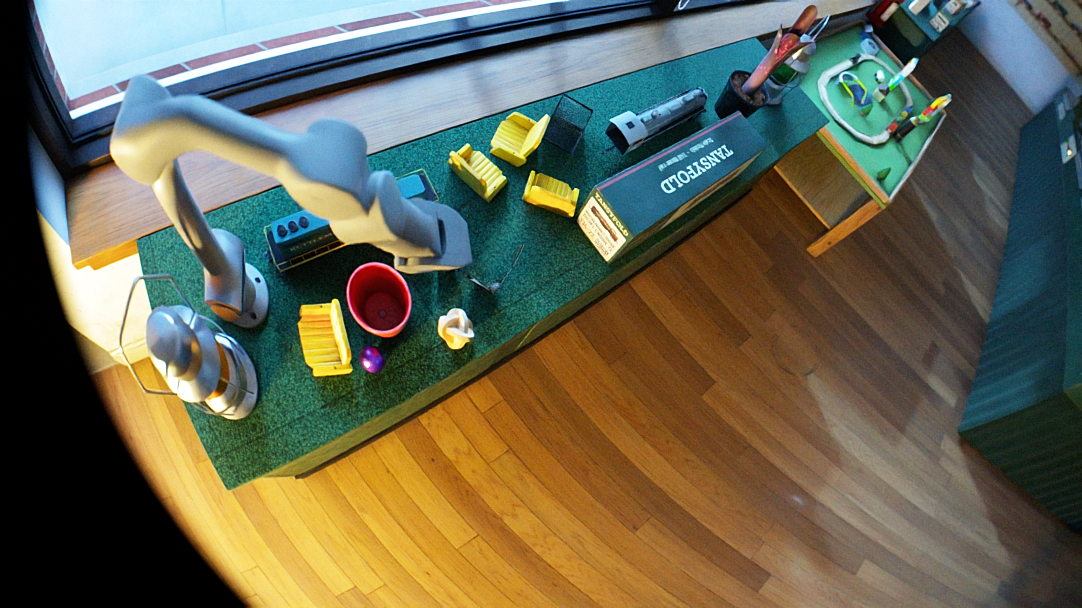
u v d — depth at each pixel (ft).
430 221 1.457
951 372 6.428
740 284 5.563
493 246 2.361
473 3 3.552
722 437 3.911
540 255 2.533
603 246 2.761
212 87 1.346
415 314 1.761
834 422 4.737
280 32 2.042
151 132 0.360
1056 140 13.248
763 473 3.791
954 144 12.656
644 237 2.931
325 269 1.516
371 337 1.495
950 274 8.339
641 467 3.222
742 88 4.449
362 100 2.267
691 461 3.529
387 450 1.915
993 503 4.668
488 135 2.830
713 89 4.751
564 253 2.651
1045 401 4.645
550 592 1.771
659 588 2.274
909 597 3.008
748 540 3.078
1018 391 5.235
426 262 1.398
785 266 6.210
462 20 3.192
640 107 3.963
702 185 3.182
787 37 4.097
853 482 4.165
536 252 2.528
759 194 6.905
